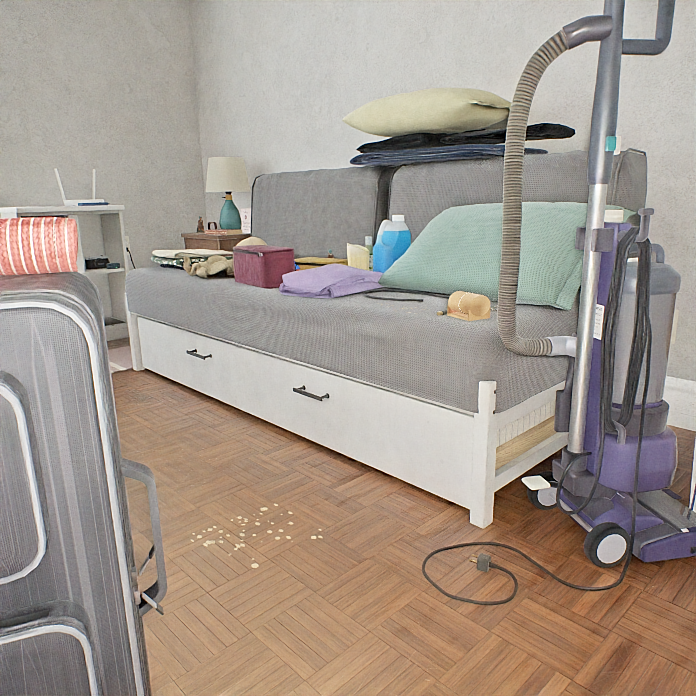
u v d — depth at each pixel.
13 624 0.495
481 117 1.985
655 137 1.796
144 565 0.616
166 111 3.486
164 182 3.553
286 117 3.029
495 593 1.122
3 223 0.606
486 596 1.115
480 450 1.299
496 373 1.257
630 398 1.139
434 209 2.090
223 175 3.083
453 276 1.634
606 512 1.249
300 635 1.025
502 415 1.322
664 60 1.739
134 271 2.499
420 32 2.339
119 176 3.357
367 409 1.585
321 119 2.844
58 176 3.057
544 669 0.941
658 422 1.181
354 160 2.357
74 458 0.507
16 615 0.510
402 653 0.980
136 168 3.418
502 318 1.179
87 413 0.503
